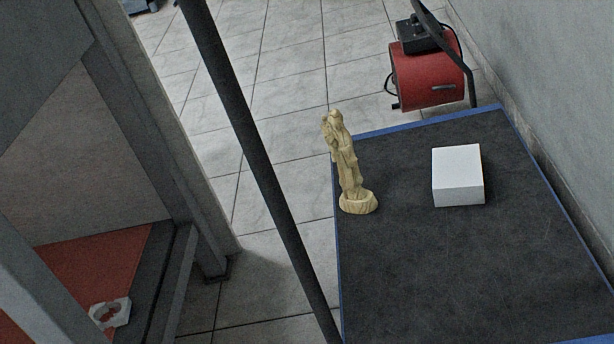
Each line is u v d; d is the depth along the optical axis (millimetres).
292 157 1650
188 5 410
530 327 821
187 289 1303
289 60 2235
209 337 1168
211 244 1245
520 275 901
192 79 2330
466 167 1080
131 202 1248
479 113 1308
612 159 901
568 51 994
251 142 498
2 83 657
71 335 683
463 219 1038
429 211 1079
